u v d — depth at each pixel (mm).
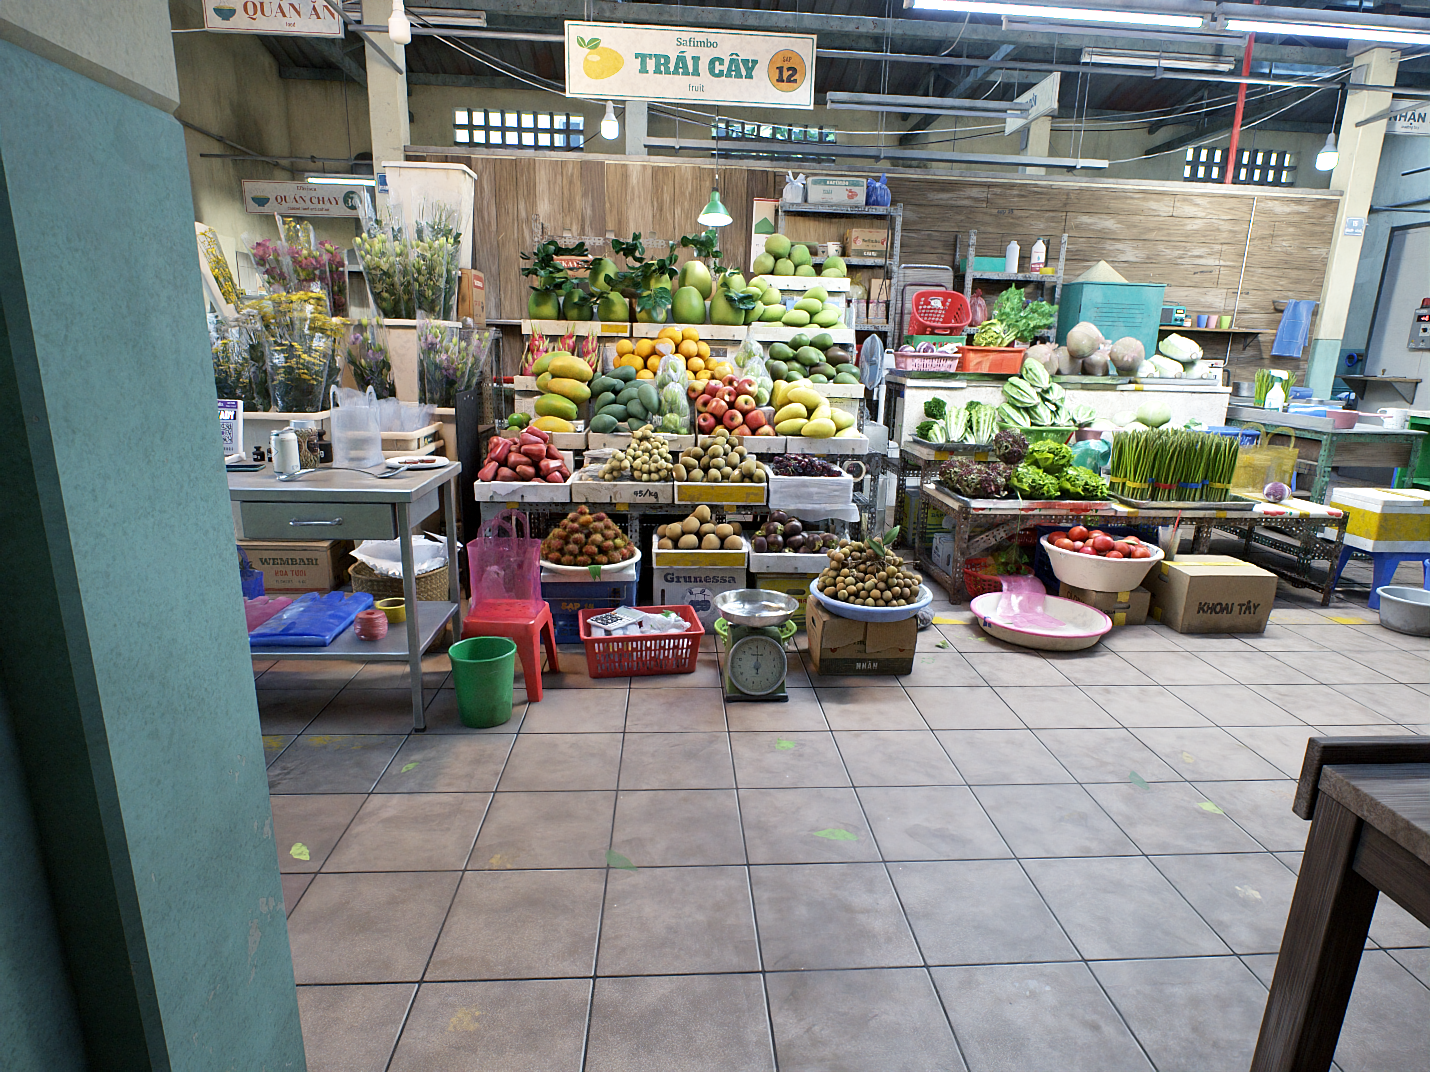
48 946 538
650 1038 1269
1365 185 5855
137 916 559
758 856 1729
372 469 2318
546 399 3329
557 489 3003
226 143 8197
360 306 10105
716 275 4156
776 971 1415
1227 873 1713
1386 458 3771
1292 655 2986
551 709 2384
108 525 525
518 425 3388
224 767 666
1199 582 3136
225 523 665
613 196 5546
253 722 713
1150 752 2228
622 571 2817
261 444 2931
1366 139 5772
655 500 3050
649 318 3877
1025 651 2952
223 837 665
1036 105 6088
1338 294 6046
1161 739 2305
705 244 3848
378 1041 1247
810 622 2844
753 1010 1328
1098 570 3160
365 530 2048
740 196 5605
